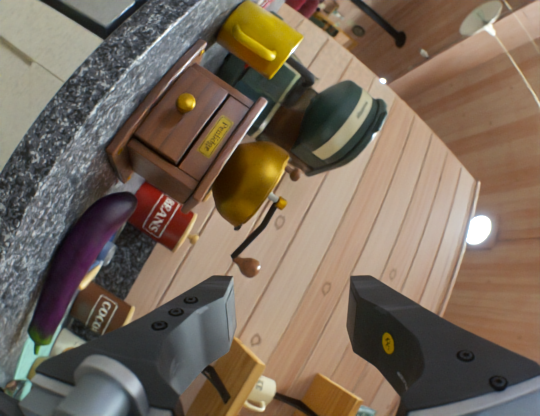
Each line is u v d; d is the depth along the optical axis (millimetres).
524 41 2631
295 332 897
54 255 279
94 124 207
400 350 87
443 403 52
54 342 518
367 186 1057
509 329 1861
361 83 1111
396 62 5067
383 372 96
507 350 63
